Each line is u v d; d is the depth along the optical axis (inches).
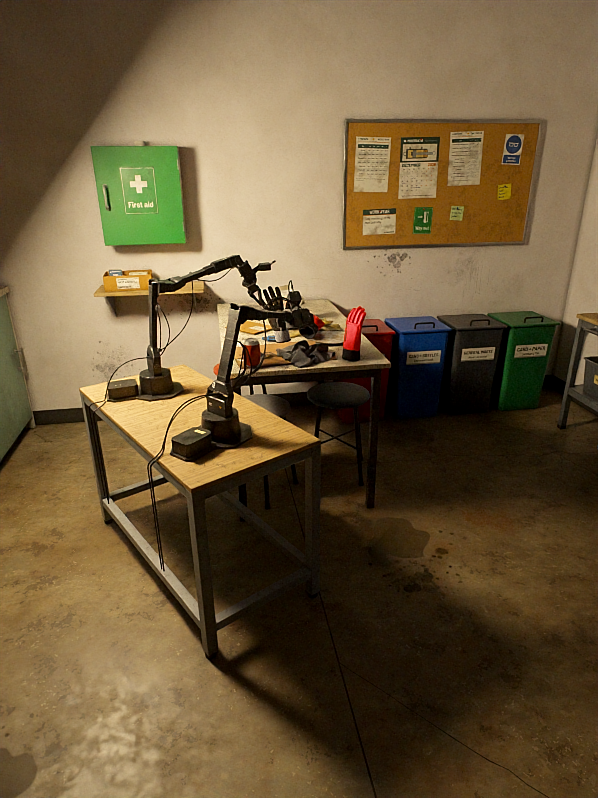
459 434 128.93
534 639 72.38
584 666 68.37
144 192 113.29
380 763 57.39
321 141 121.21
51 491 107.33
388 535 93.32
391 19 114.24
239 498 95.58
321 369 87.27
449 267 137.52
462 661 69.24
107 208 111.91
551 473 111.96
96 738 60.22
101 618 76.50
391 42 115.90
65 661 69.79
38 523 97.51
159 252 124.74
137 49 109.04
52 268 122.33
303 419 137.56
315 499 72.98
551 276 143.07
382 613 76.89
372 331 126.70
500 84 122.69
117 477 112.06
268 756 58.19
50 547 91.19
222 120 116.41
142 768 57.14
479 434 128.83
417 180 127.27
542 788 54.92
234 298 131.66
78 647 71.84
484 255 137.80
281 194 124.17
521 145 128.05
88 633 74.02
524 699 64.18
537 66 122.49
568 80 124.74
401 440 126.32
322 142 121.33
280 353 91.70
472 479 110.07
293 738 60.02
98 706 63.84
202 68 112.12
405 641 72.27
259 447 68.25
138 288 118.69
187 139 116.72
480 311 143.64
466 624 74.88
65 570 85.85
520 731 60.53
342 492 106.04
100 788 55.31
